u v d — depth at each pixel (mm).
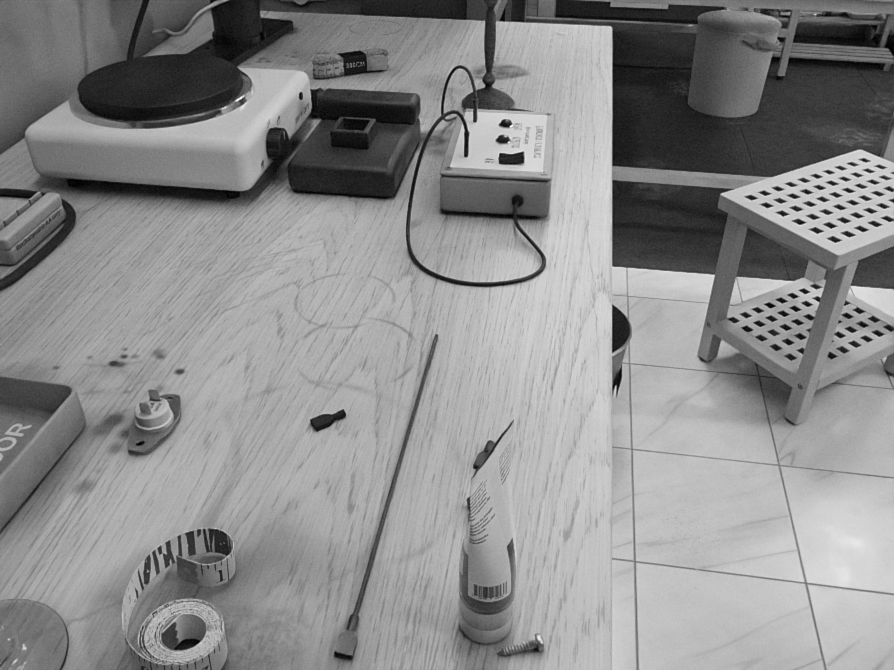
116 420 517
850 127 3267
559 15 4395
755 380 1997
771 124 3293
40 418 515
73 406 495
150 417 496
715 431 1852
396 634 395
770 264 2430
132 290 639
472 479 322
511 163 721
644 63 3877
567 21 3721
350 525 449
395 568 426
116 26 1062
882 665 1388
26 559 431
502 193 715
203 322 604
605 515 455
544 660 384
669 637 1431
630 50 4044
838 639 1428
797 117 3352
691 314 2223
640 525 1633
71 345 581
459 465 486
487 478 337
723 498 1690
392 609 406
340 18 1242
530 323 602
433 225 722
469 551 351
